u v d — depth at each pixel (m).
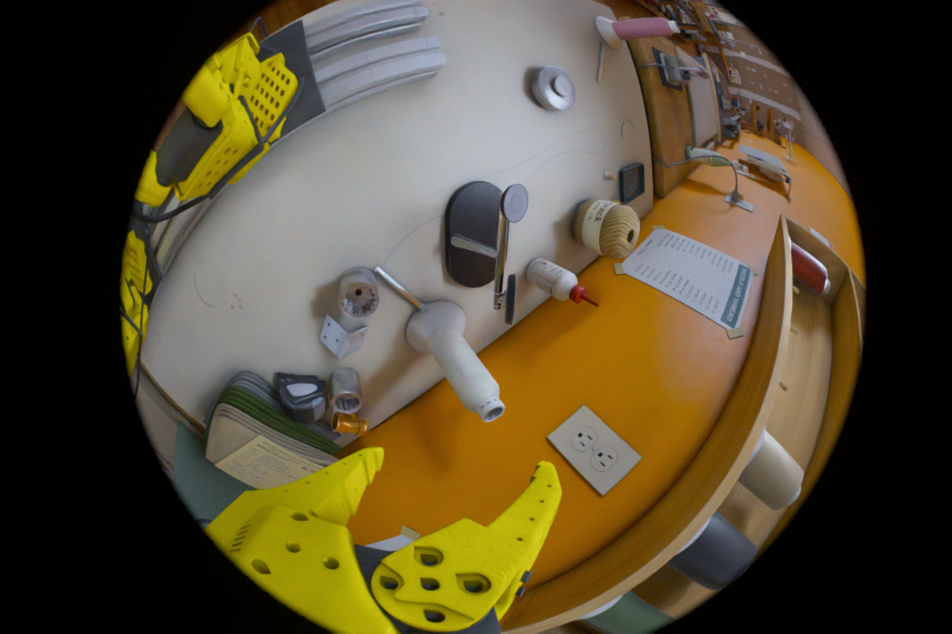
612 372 0.300
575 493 0.202
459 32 0.143
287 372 0.226
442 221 0.267
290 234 0.175
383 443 0.332
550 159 0.301
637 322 0.339
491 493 0.234
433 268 0.290
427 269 0.286
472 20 0.136
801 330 0.134
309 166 0.156
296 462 0.185
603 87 0.274
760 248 0.293
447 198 0.256
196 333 0.116
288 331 0.211
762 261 0.273
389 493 0.259
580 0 0.136
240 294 0.157
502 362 0.384
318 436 0.250
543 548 0.157
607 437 0.236
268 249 0.165
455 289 0.322
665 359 0.276
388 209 0.226
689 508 0.081
